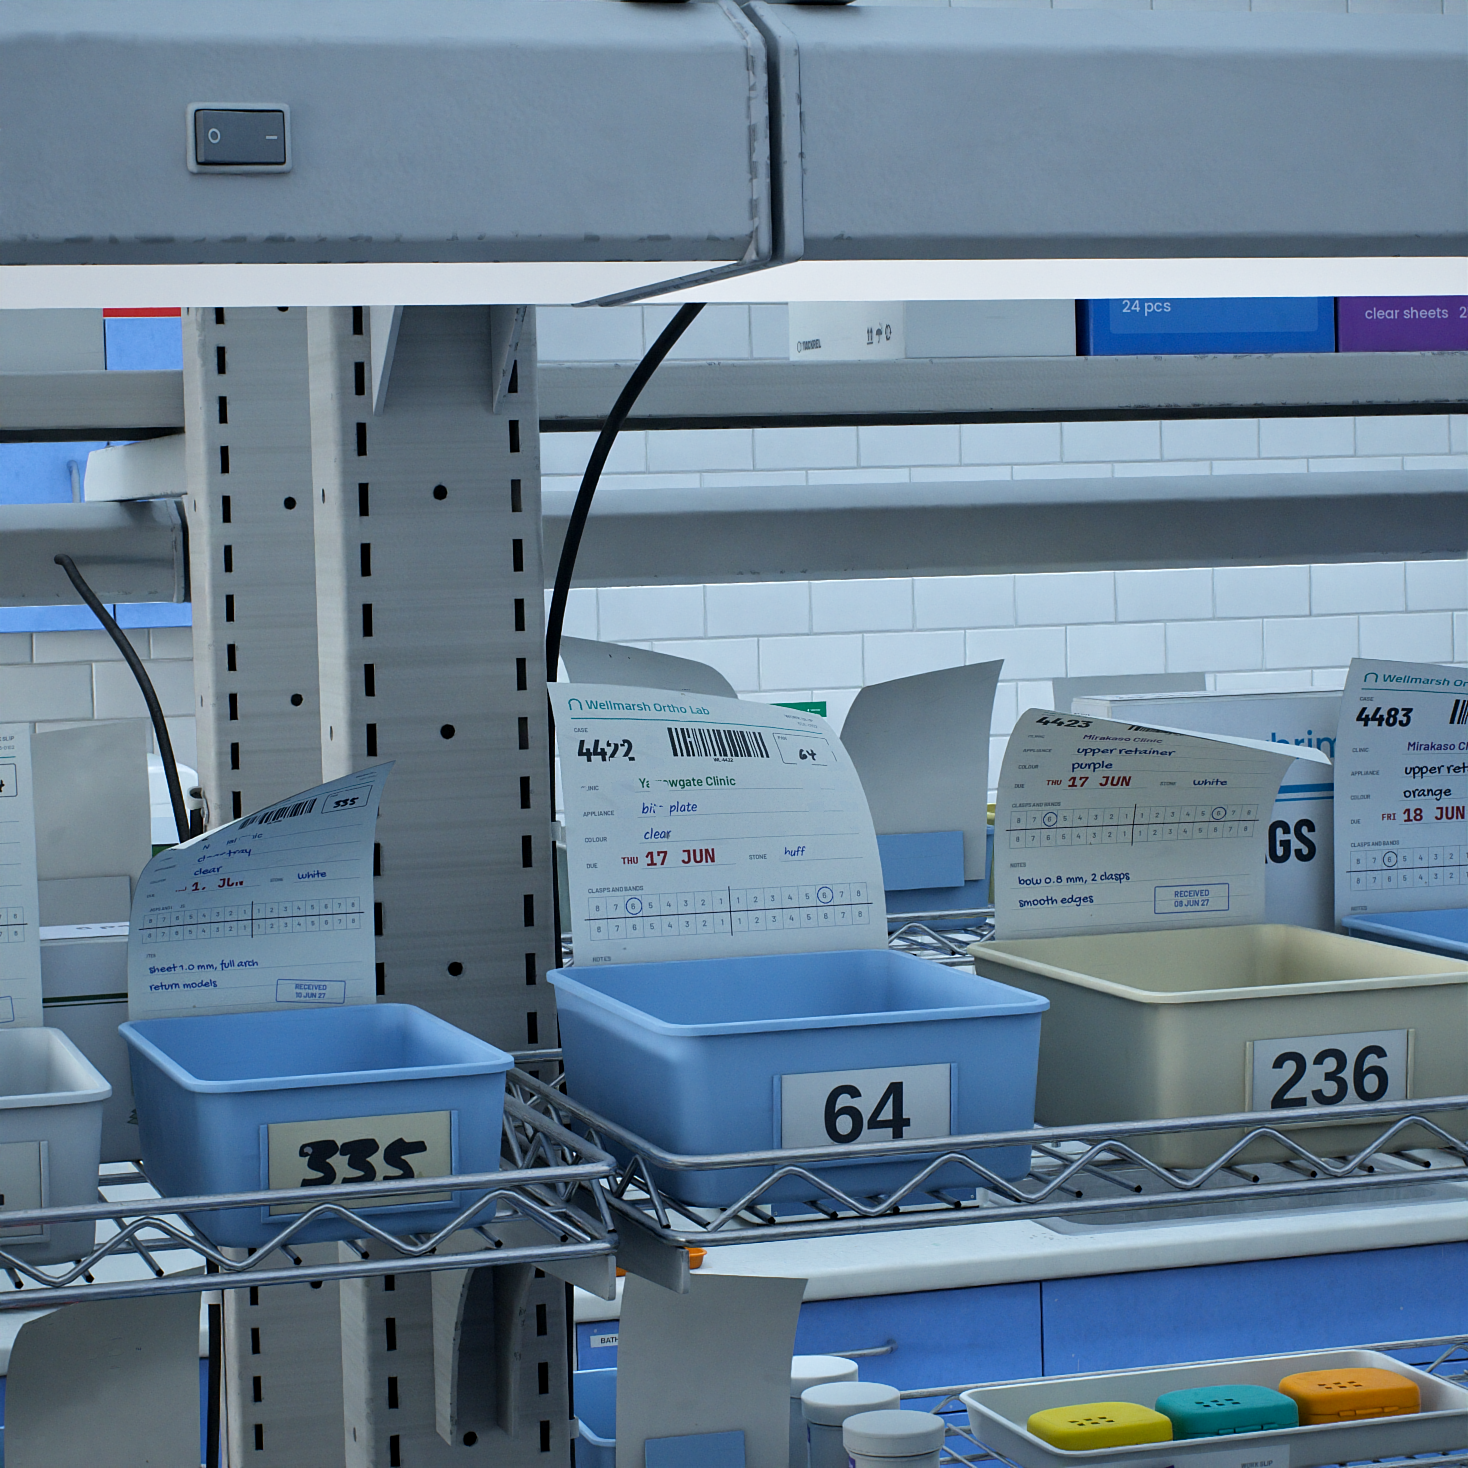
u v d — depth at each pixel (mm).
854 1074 1331
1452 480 2509
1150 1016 1370
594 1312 4407
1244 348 2135
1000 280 1240
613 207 1092
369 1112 1279
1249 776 1560
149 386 1945
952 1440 4576
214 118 1050
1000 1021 1345
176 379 1949
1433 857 1621
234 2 1081
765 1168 1326
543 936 1587
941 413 2381
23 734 1432
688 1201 1326
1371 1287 4736
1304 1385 2365
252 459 1897
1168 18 1166
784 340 5071
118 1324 2023
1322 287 1330
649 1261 1342
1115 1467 1570
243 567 1898
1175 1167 1377
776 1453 2173
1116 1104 1407
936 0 5113
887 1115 1336
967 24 1139
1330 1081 1388
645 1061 1352
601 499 2338
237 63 1057
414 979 1571
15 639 4784
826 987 1523
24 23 1047
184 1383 2055
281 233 1063
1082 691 2213
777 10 1130
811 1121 1328
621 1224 1378
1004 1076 1348
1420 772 1613
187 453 1933
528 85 1083
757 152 1103
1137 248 1148
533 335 1574
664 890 1514
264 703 1905
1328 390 2144
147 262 1063
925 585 5147
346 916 1456
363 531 1556
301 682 1910
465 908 1576
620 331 5002
